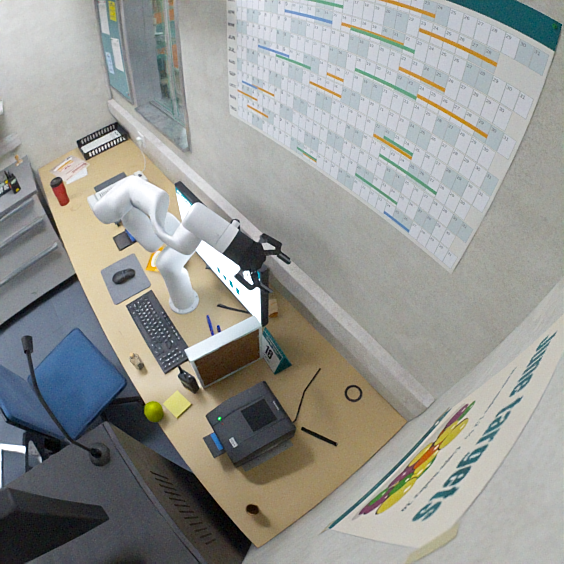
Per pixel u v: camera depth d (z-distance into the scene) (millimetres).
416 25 462
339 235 994
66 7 1367
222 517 1238
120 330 1379
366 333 1130
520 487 142
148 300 1450
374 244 895
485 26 369
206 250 1367
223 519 1217
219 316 1444
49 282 2178
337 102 723
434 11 417
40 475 590
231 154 1231
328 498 989
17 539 304
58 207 1809
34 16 1252
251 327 1138
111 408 1883
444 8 400
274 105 895
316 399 1259
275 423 1059
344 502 663
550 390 217
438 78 502
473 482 210
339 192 896
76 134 2123
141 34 1438
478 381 587
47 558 468
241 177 1264
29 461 1593
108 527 551
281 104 871
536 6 276
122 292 1482
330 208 961
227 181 1371
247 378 1296
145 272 1555
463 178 583
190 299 1421
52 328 2156
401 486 397
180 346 1339
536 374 280
